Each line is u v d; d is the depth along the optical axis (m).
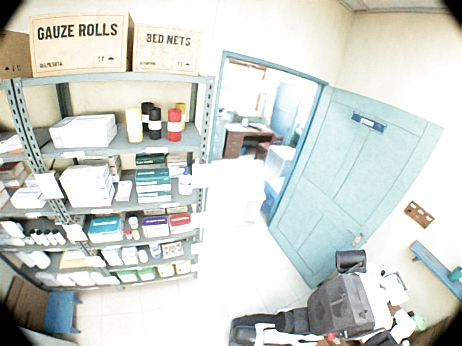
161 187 0.861
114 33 0.448
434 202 0.697
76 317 0.894
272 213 2.292
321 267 1.500
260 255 1.973
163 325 1.109
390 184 0.930
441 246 0.618
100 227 0.900
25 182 0.708
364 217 1.117
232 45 0.925
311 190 1.613
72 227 0.707
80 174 0.659
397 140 0.865
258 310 1.378
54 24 0.323
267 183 2.491
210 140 1.247
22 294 0.619
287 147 3.041
